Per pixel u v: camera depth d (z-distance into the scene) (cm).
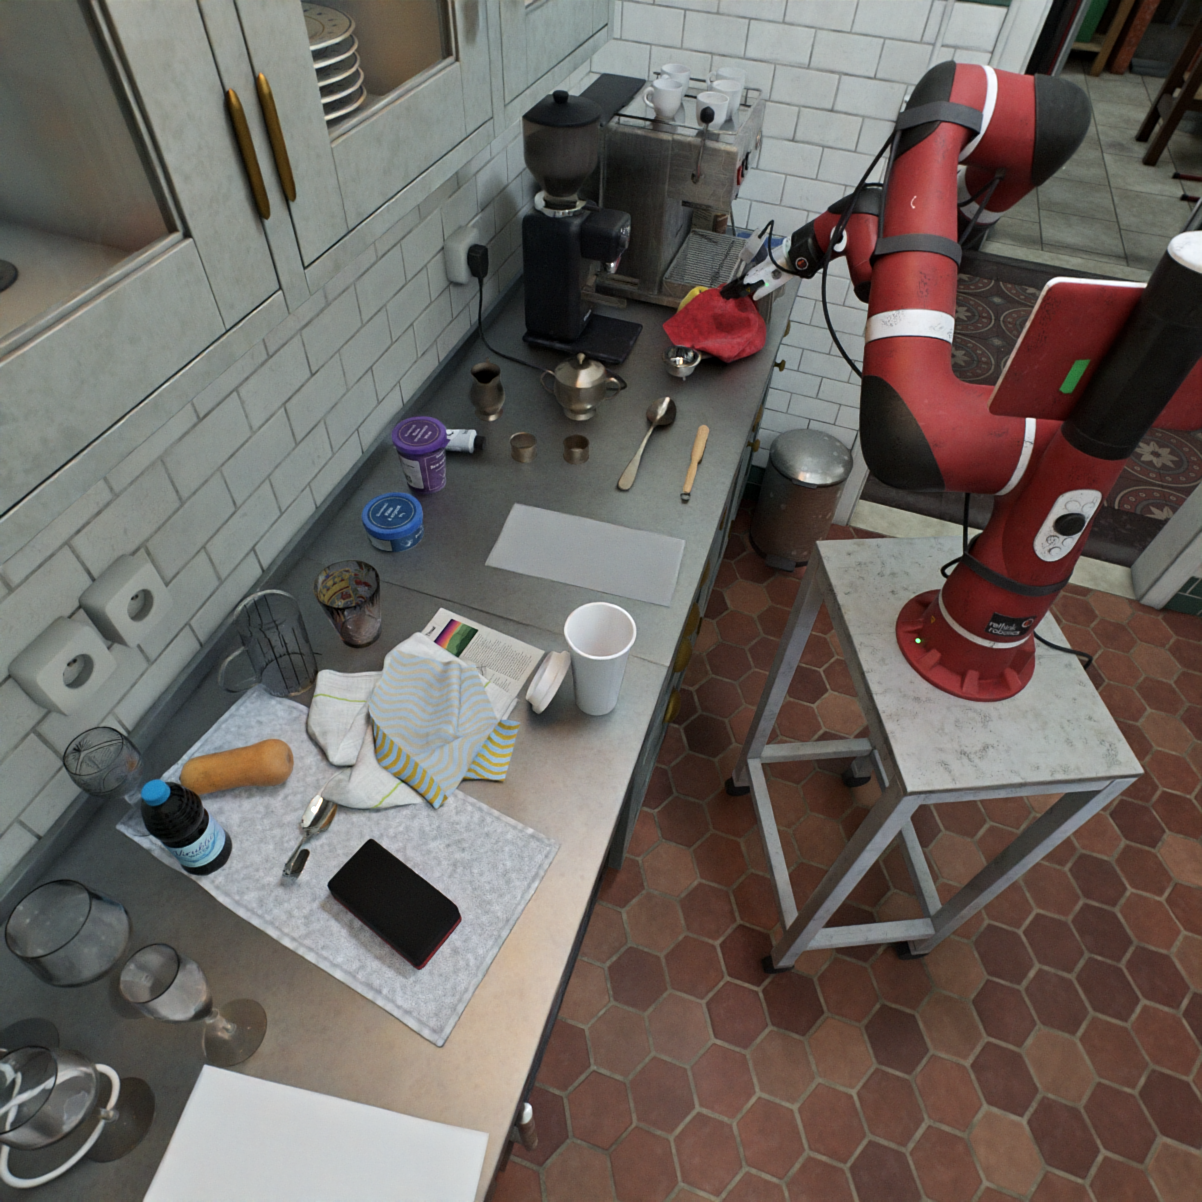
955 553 131.3
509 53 81.7
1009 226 423.4
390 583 120.8
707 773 202.6
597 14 101.8
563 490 135.9
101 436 46.4
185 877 90.4
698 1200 145.1
